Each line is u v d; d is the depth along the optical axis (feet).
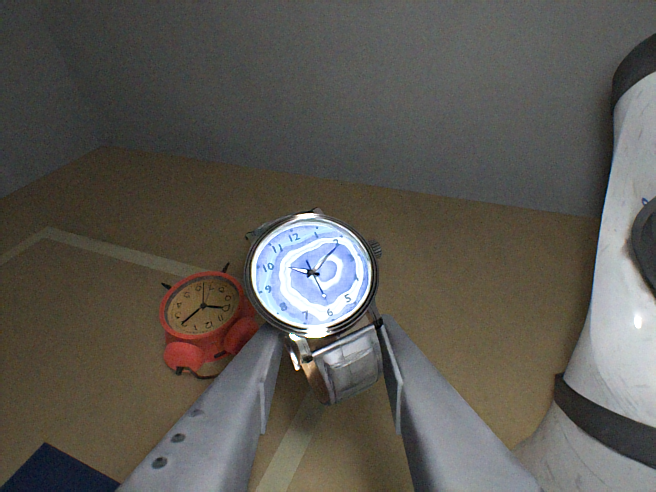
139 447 1.476
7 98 3.735
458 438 0.254
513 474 0.225
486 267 2.044
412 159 3.177
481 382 1.559
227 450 0.245
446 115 2.874
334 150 3.419
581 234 2.180
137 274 2.230
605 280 0.787
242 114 3.590
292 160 3.662
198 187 2.932
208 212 2.660
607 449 0.811
